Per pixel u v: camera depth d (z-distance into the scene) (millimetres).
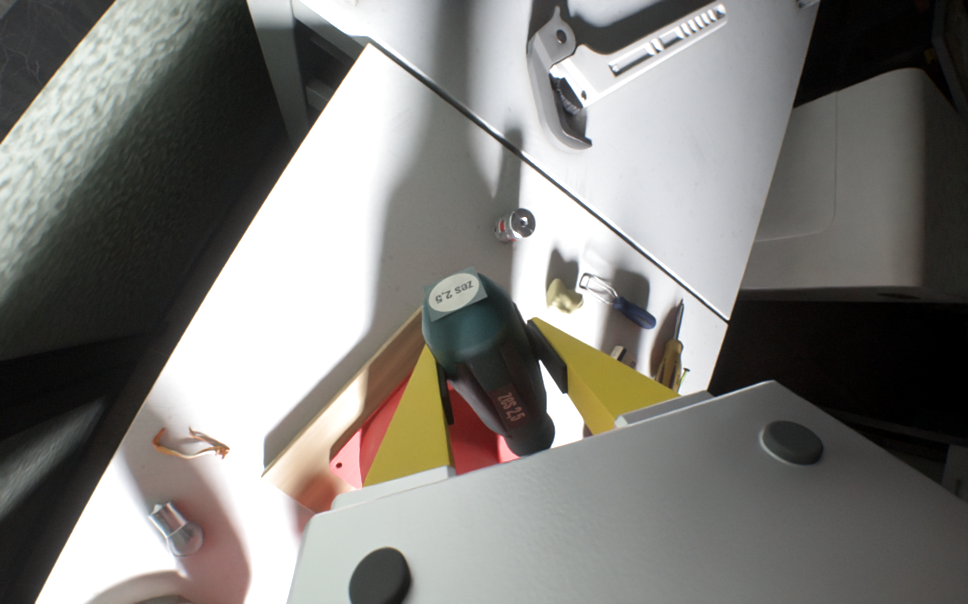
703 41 509
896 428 1504
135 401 776
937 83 1635
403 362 315
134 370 775
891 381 2738
